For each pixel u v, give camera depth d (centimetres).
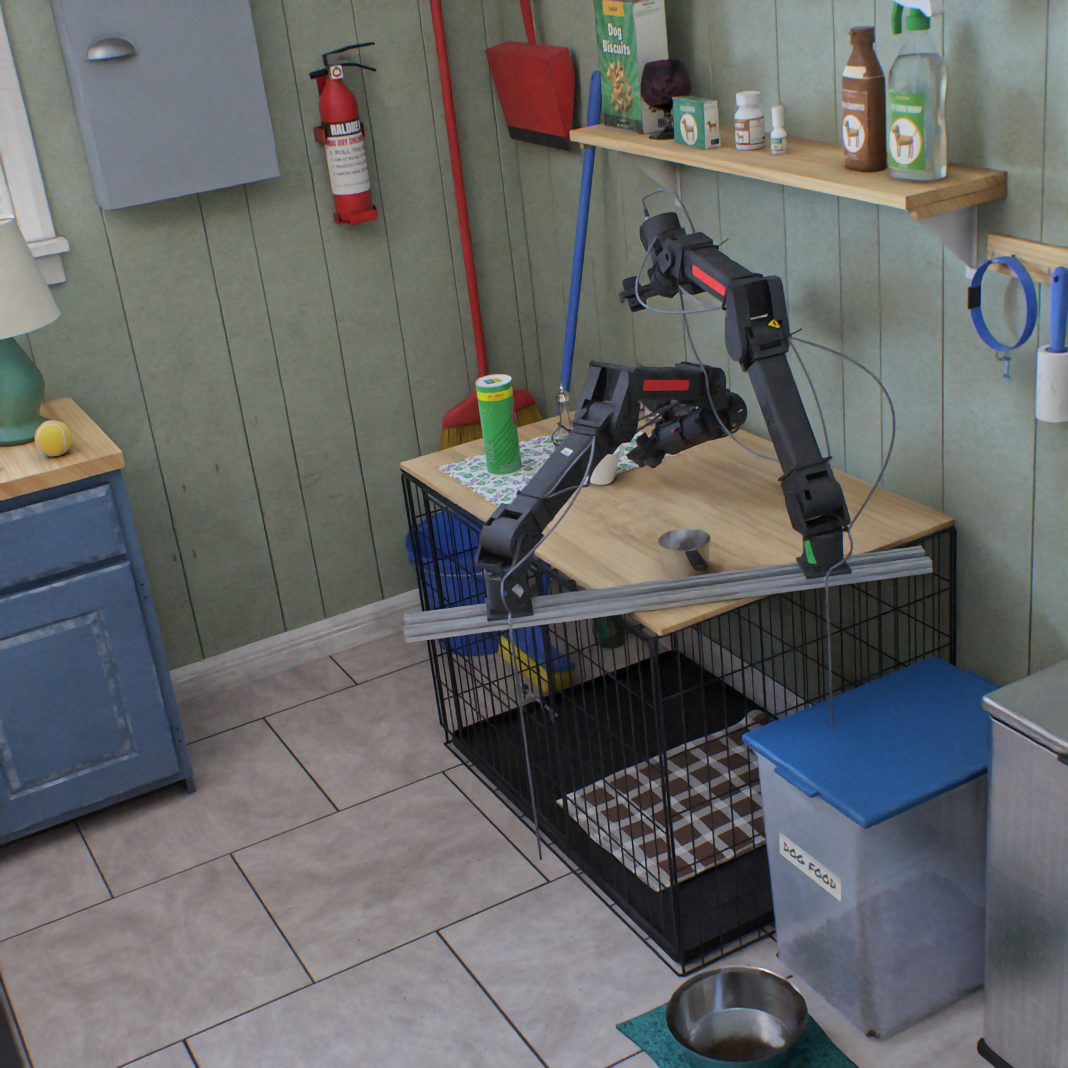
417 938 270.2
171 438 335.3
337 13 323.3
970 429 244.5
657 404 262.6
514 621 231.3
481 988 256.6
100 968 271.6
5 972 273.4
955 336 241.2
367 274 345.4
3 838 301.4
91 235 313.3
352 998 257.5
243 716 348.0
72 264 313.3
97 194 308.1
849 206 254.8
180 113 303.7
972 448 245.4
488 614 230.8
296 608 363.7
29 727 294.7
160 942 276.5
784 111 262.6
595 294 340.8
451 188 348.7
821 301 269.0
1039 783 199.8
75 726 299.2
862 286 257.8
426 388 361.9
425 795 310.9
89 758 302.8
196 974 267.4
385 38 330.1
